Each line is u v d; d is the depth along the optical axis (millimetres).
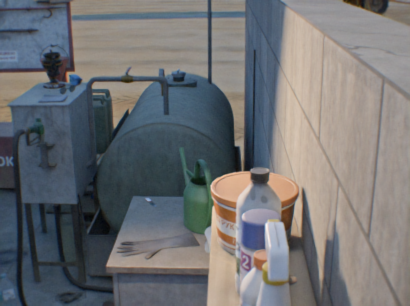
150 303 2245
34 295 3463
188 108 3751
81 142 3534
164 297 2234
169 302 2240
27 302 3388
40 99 3349
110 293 3495
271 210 958
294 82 1439
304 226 1241
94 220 3703
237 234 1041
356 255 742
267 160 2350
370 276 666
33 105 3234
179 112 3612
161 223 2539
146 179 3401
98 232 3819
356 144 747
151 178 3397
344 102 825
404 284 533
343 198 833
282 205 1173
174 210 2671
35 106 3245
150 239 2393
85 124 3634
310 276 1142
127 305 2253
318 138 1072
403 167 544
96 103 4645
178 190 3412
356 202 744
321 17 1267
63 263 3561
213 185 1255
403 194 544
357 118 741
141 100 4287
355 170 752
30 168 3367
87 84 3488
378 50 800
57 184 3392
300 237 1305
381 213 621
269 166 2239
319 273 1032
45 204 4797
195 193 2412
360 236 721
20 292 3014
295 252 1233
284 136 1695
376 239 640
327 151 968
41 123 3150
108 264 2193
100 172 3462
